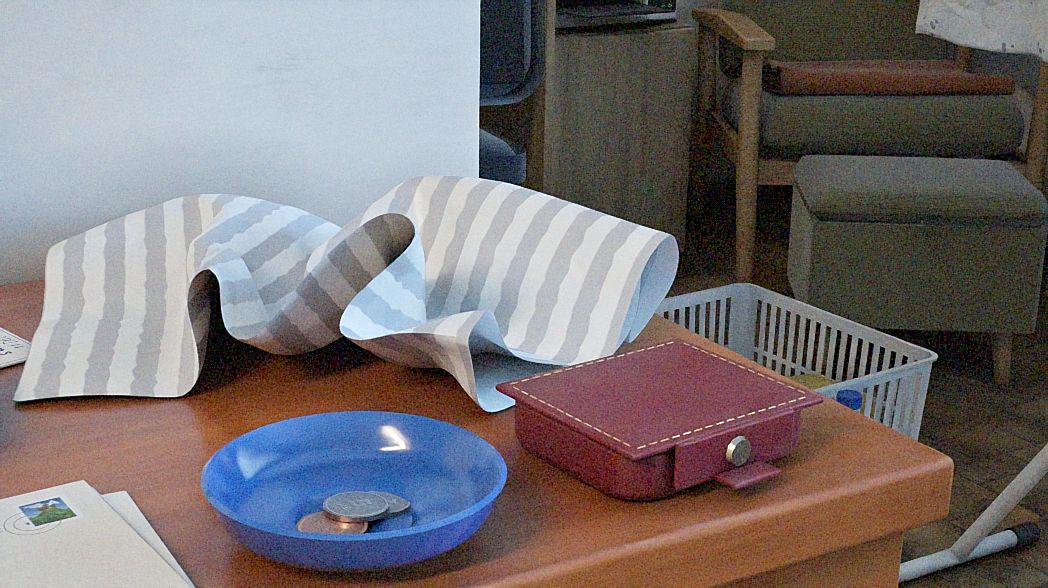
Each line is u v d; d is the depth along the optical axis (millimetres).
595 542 540
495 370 691
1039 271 2815
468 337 673
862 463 608
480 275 736
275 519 533
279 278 776
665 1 3366
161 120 844
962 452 2617
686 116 3416
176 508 559
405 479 565
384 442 580
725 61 3705
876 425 645
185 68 843
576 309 708
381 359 707
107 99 826
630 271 702
